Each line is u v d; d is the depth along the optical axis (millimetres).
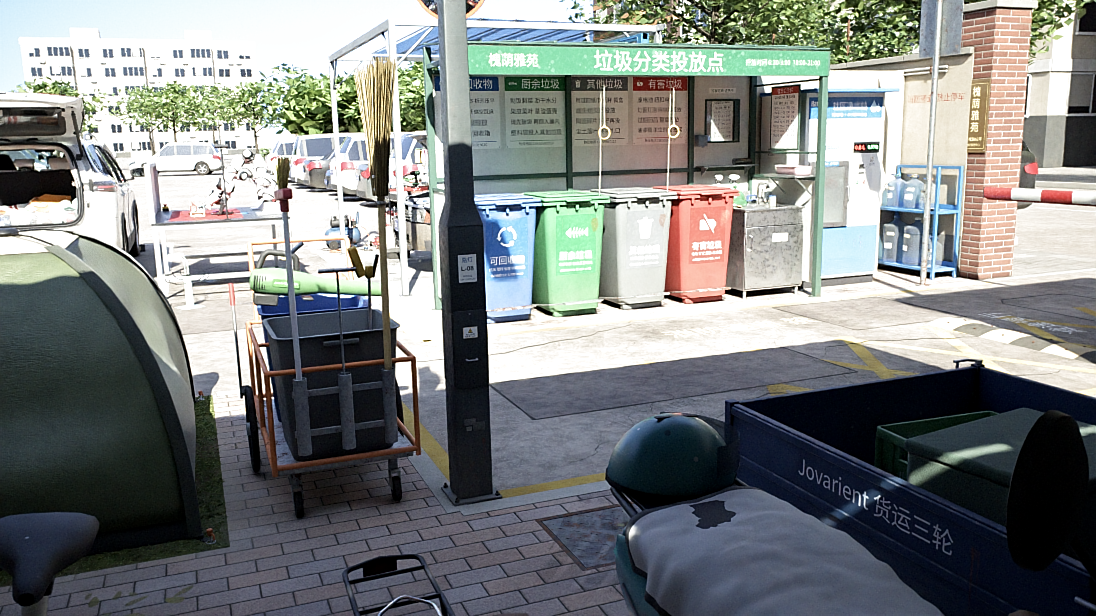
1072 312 7237
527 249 7286
